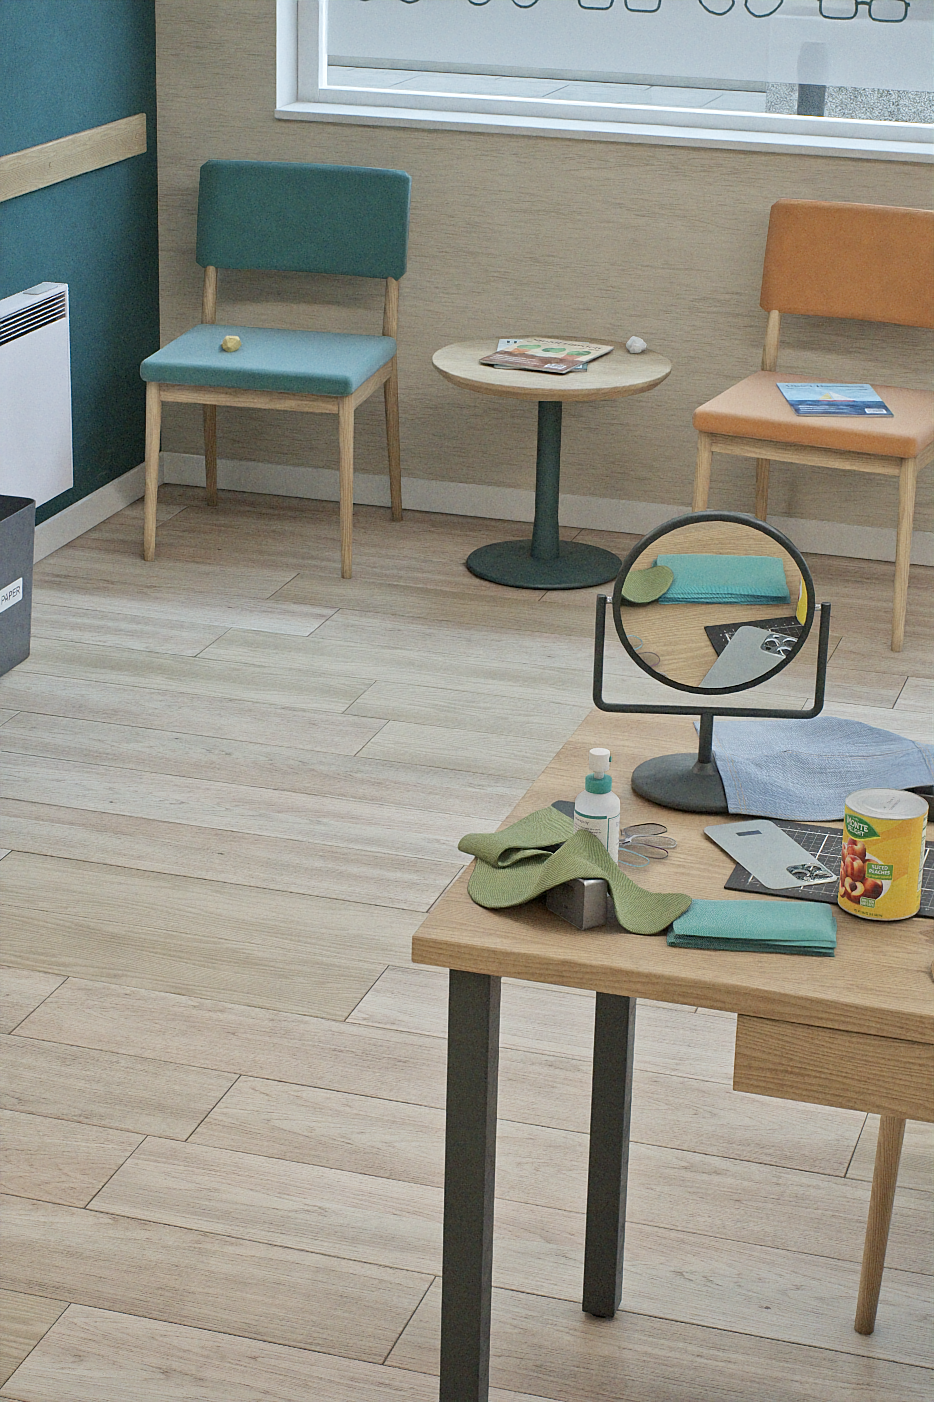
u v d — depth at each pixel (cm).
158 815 467.8
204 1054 385.4
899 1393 310.9
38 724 508.2
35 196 582.9
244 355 597.0
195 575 597.1
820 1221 346.2
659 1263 335.9
